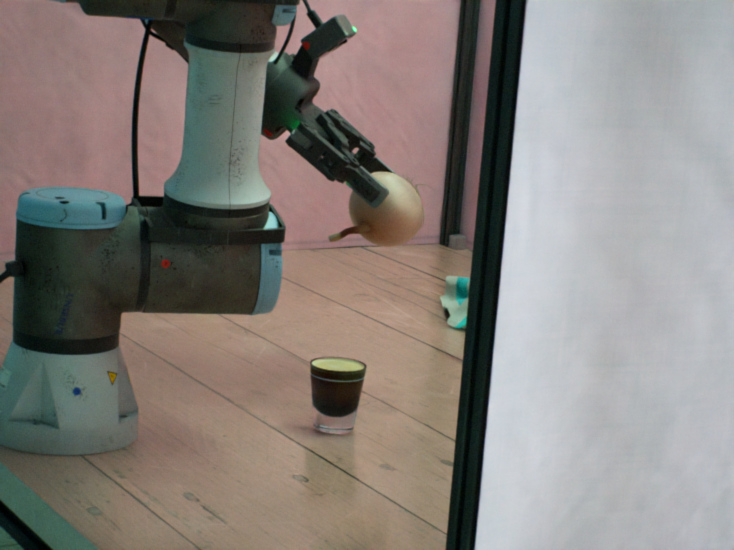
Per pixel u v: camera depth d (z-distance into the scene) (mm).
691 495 931
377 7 2383
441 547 1335
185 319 1964
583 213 863
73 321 1472
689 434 921
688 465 925
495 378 852
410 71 2425
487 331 852
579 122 850
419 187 2474
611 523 911
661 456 915
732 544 955
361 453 1543
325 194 2398
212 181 1477
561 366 877
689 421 919
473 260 860
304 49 1710
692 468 927
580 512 903
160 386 1698
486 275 851
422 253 2433
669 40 861
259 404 1665
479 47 2452
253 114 1475
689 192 886
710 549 946
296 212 2380
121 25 2201
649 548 925
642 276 885
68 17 2163
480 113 2453
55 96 2177
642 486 914
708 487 936
